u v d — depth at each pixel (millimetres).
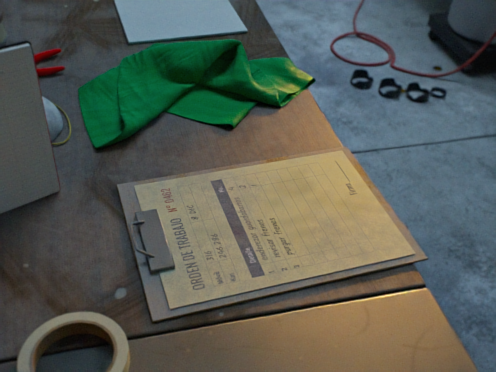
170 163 860
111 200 797
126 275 704
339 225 775
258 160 874
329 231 766
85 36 1124
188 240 743
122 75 1006
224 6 1230
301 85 1024
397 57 3000
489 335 1783
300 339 649
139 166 852
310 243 749
